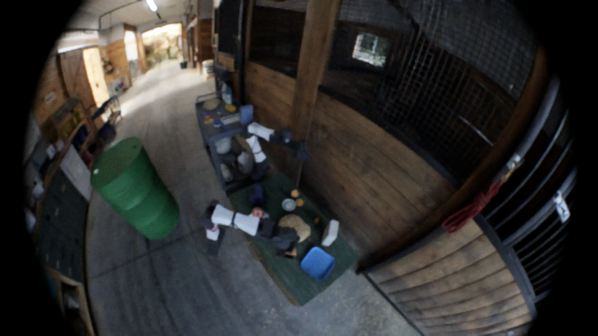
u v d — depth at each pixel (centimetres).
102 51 213.2
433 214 69.9
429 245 69.6
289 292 76.6
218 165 136.2
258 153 118.1
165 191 125.8
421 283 78.3
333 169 129.0
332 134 115.5
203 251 129.0
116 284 71.1
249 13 125.7
